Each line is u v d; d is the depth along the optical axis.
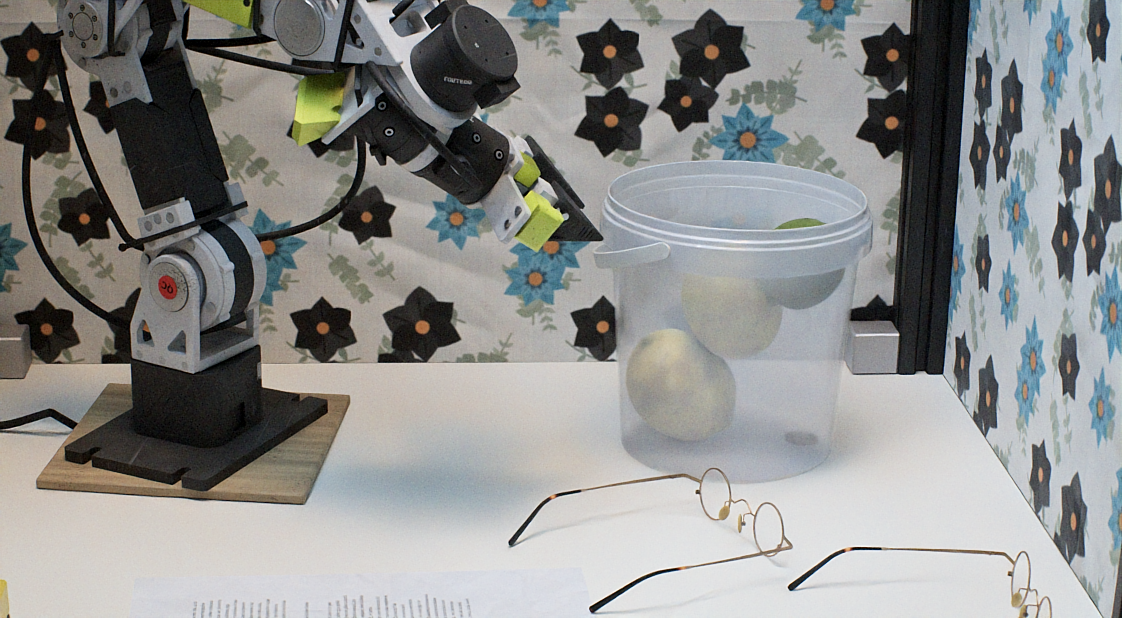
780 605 1.366
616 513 1.501
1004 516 1.502
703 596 1.377
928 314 1.771
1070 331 1.427
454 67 1.363
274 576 1.392
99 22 1.491
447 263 1.762
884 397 1.727
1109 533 1.340
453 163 1.361
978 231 1.666
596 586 1.389
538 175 1.448
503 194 1.433
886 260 1.786
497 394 1.720
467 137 1.431
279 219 1.741
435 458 1.591
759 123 1.741
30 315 1.752
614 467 1.580
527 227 1.406
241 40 1.523
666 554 1.438
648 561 1.427
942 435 1.650
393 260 1.758
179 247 1.524
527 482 1.551
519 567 1.415
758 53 1.723
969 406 1.695
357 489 1.533
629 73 1.721
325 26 1.390
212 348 1.564
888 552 1.444
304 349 1.777
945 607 1.364
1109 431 1.343
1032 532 1.476
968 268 1.697
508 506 1.510
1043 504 1.488
